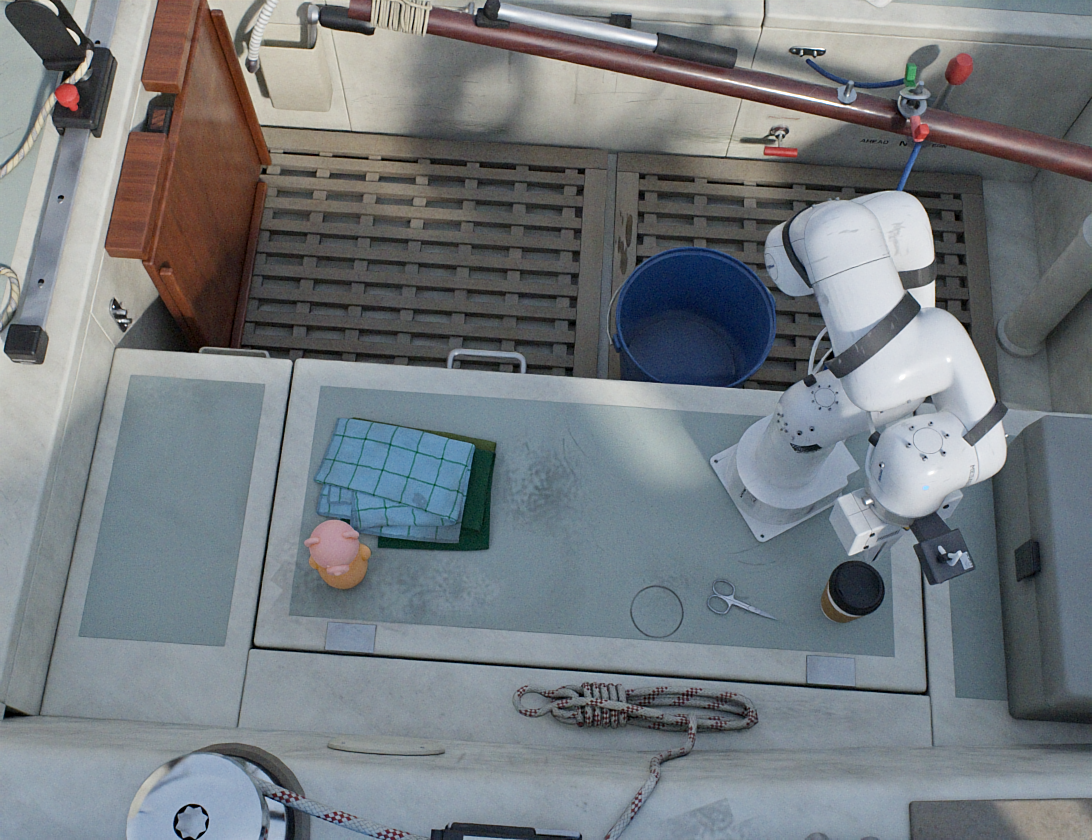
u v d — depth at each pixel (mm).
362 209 2183
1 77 1674
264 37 2021
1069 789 1158
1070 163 1649
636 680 1531
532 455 1633
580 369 2081
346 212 2181
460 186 2244
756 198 2215
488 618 1554
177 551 1576
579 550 1588
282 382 1664
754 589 1575
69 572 1565
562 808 1139
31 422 1497
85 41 1588
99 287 1608
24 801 1130
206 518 1592
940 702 1530
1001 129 1621
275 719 1504
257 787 1031
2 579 1427
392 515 1579
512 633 1549
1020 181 2272
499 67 2063
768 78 1553
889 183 2227
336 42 2030
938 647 1554
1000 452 1170
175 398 1651
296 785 1133
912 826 1133
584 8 1911
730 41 1965
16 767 1141
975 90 2038
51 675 1517
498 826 1095
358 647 1535
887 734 1514
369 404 1654
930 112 1599
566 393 1668
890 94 2062
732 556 1590
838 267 1163
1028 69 1981
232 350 1784
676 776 1205
